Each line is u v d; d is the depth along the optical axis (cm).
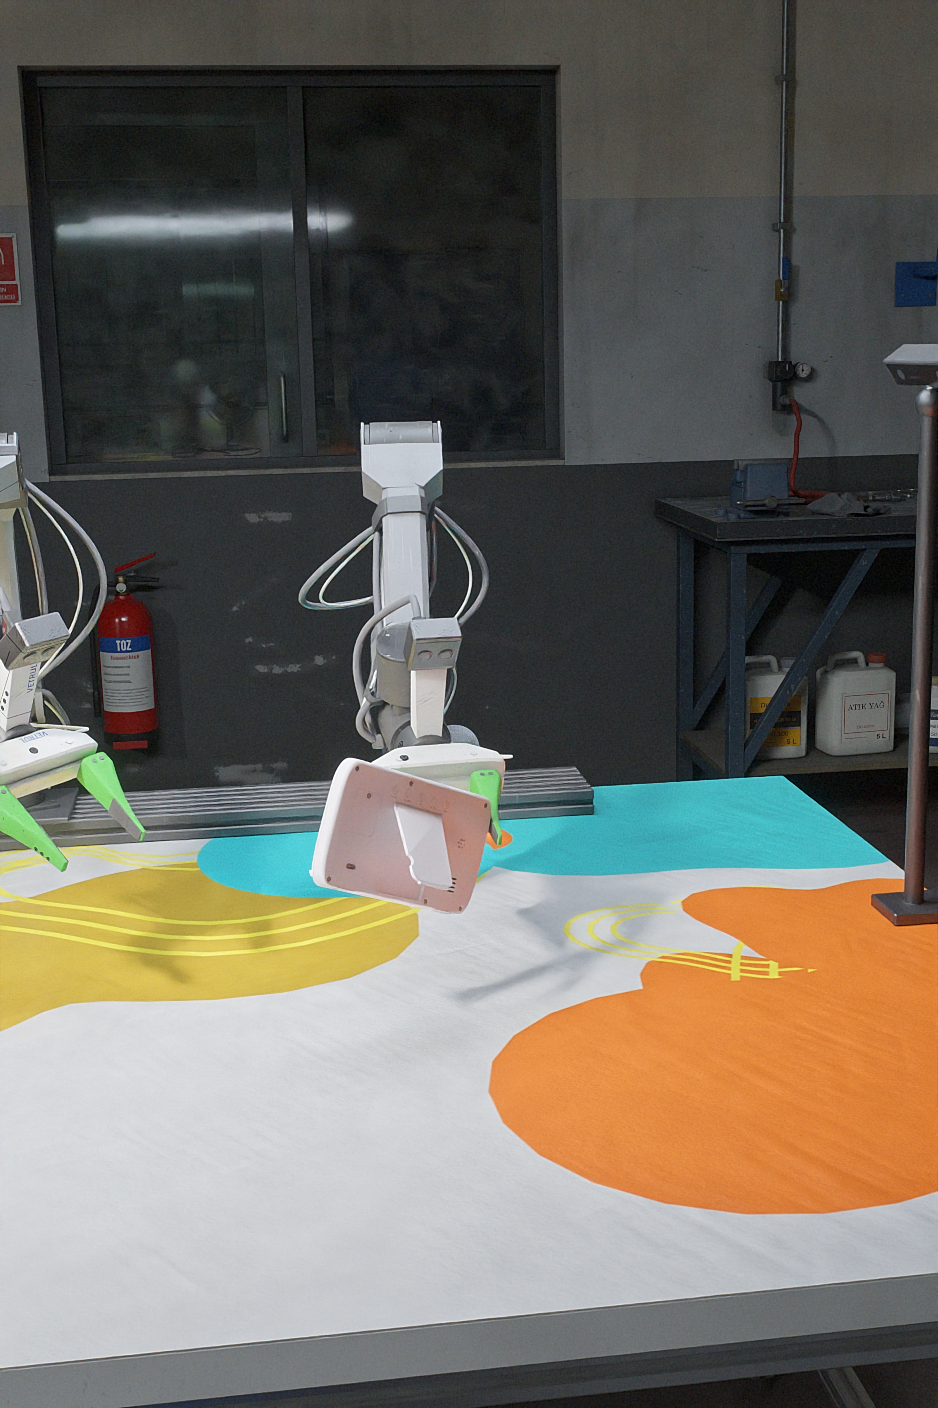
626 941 148.9
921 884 152.9
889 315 466.2
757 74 447.5
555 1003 135.4
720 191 452.7
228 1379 90.6
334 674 466.3
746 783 200.3
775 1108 116.2
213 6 425.7
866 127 454.4
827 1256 97.5
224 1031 131.4
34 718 181.0
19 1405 89.2
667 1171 107.8
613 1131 113.4
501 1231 101.0
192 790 191.1
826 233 459.0
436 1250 99.1
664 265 454.9
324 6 429.3
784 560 466.0
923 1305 95.9
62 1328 92.0
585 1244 99.4
